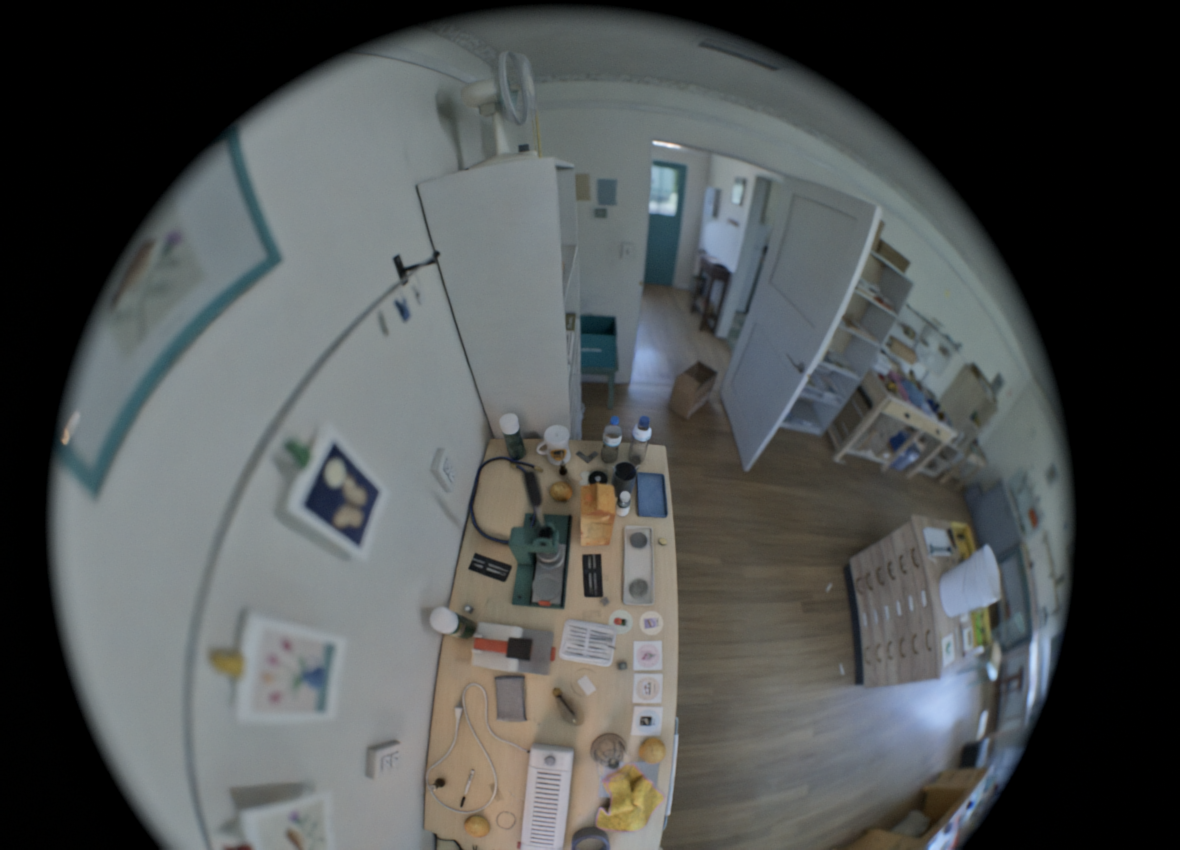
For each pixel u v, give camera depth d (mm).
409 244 449
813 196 583
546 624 842
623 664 760
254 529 264
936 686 1010
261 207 99
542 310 709
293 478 329
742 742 1273
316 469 302
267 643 219
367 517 415
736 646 1537
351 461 367
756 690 1402
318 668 295
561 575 878
